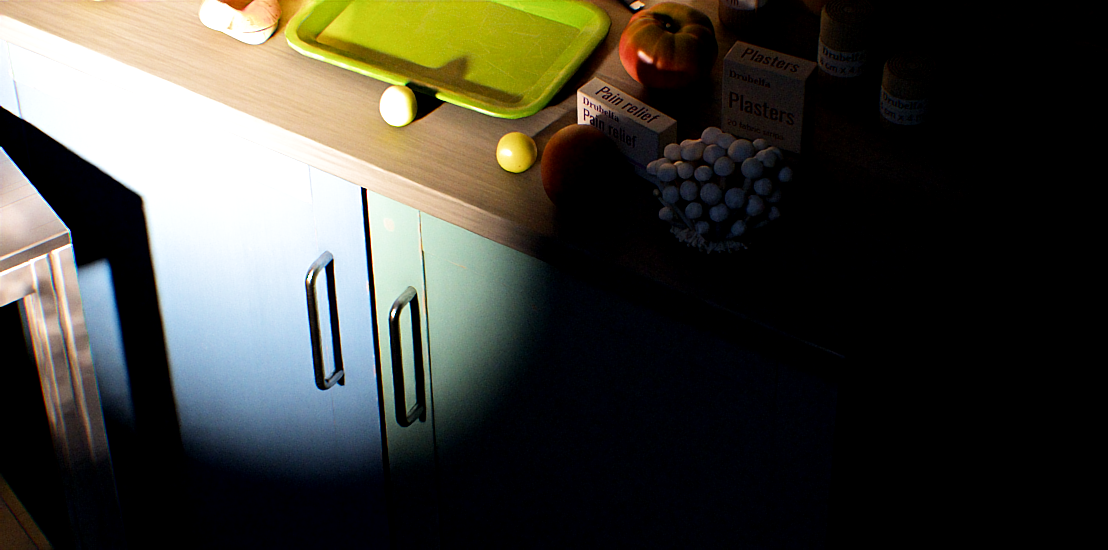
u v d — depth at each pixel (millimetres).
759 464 2140
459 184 2142
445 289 2234
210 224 2368
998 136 2181
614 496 2272
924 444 2291
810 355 2002
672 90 2211
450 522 2432
